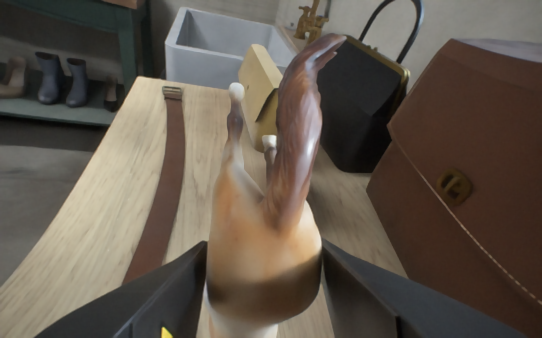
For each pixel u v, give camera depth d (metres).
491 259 0.273
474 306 0.294
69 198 0.375
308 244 0.111
